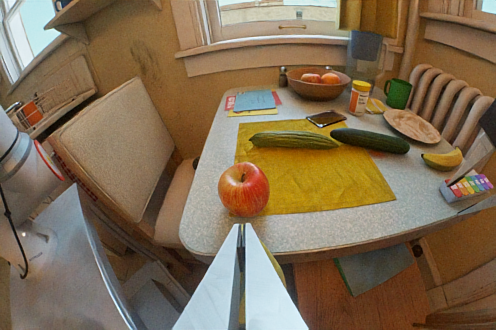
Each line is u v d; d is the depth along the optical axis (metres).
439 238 0.512
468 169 0.138
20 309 0.114
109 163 0.395
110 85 0.730
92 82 0.673
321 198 0.271
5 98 0.601
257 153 0.373
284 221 0.252
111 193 0.391
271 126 0.452
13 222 0.153
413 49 0.507
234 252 0.081
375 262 0.403
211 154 0.392
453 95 0.326
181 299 0.631
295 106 0.533
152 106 0.617
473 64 0.274
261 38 0.590
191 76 0.722
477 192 0.179
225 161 0.369
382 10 0.421
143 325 0.193
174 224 0.561
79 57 0.565
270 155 0.364
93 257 0.240
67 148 0.277
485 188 0.176
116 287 0.228
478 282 0.239
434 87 0.389
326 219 0.244
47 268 0.204
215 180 0.331
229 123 0.490
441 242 0.495
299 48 0.631
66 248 0.249
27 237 0.183
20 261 0.153
